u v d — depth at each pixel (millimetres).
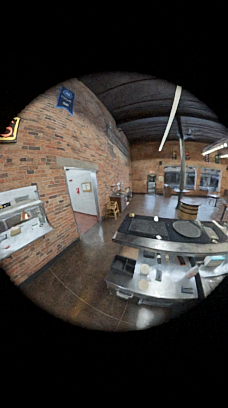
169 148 5700
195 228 686
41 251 1002
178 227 775
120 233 826
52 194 1272
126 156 5808
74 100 1078
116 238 752
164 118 2543
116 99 1920
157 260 656
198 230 641
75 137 1538
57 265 1156
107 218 3224
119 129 4107
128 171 6607
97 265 1275
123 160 5144
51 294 575
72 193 3688
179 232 692
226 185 3882
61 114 1001
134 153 7180
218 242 393
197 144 4386
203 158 4533
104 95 1658
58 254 1324
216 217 2126
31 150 782
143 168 7287
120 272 569
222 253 287
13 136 413
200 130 2730
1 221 1142
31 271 711
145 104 2110
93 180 2543
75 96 1030
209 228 603
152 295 359
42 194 1093
